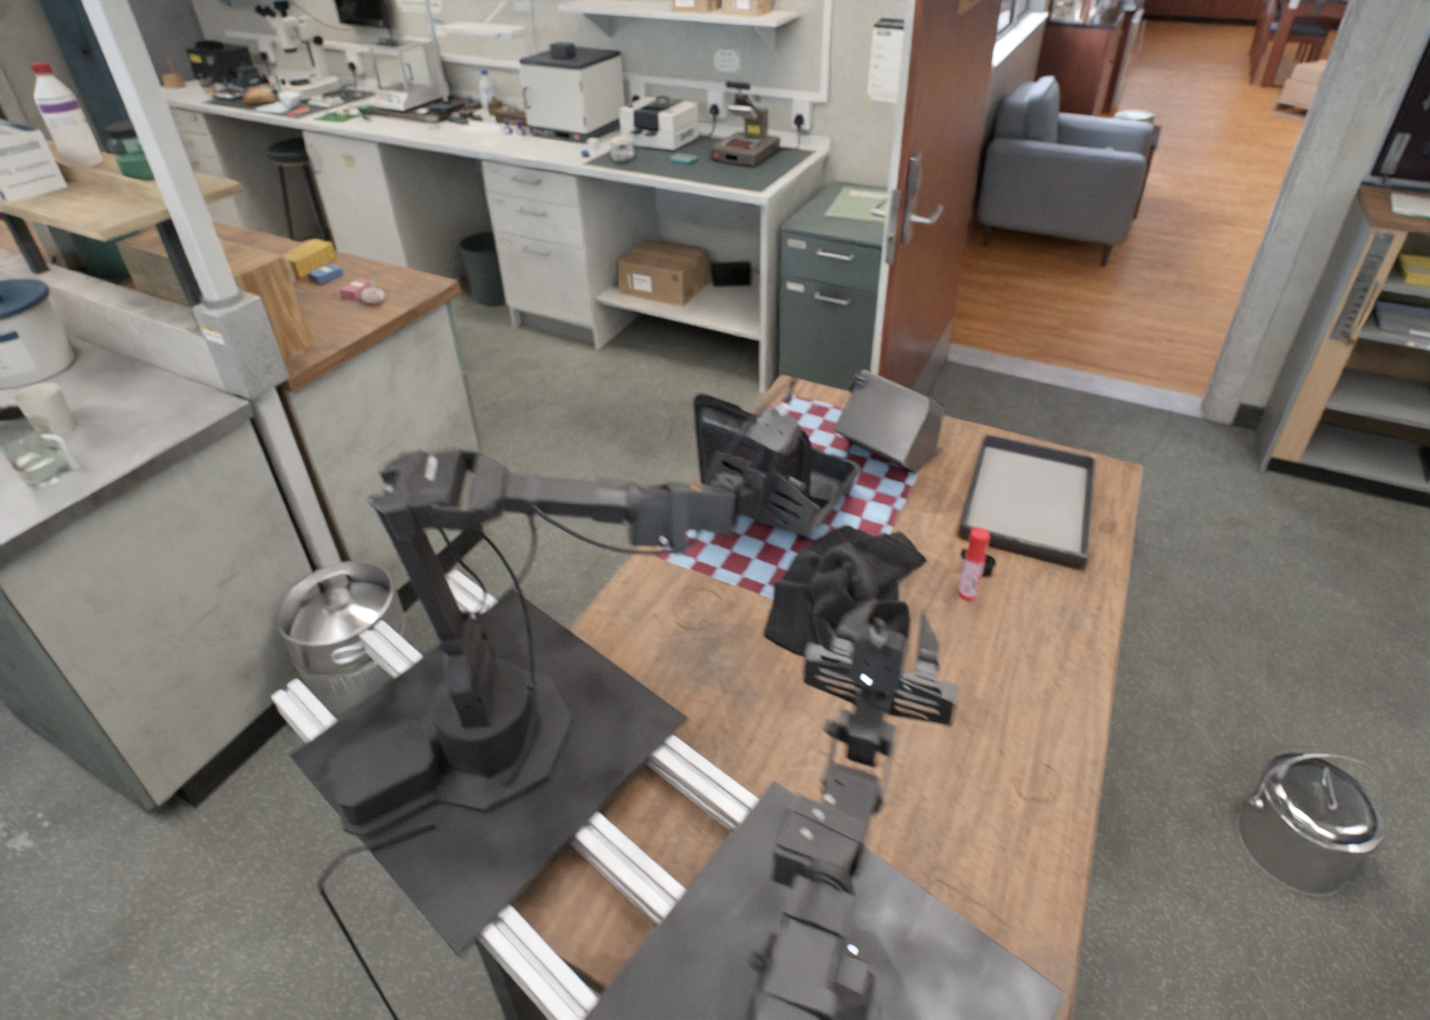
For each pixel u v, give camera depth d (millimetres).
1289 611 2427
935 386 3474
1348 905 1753
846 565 1345
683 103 3462
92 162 1852
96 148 1859
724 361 3667
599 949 929
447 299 2291
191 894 1803
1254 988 1628
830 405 1837
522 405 3397
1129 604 2459
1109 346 3729
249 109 4077
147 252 1919
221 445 1797
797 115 3340
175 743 1869
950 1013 834
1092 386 3448
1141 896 1773
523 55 3873
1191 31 9921
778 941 765
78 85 4857
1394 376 2873
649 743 1094
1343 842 1676
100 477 1592
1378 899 1762
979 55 2712
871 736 735
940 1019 830
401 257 4055
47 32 4815
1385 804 1936
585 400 3422
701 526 912
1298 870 1747
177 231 1645
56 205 1650
